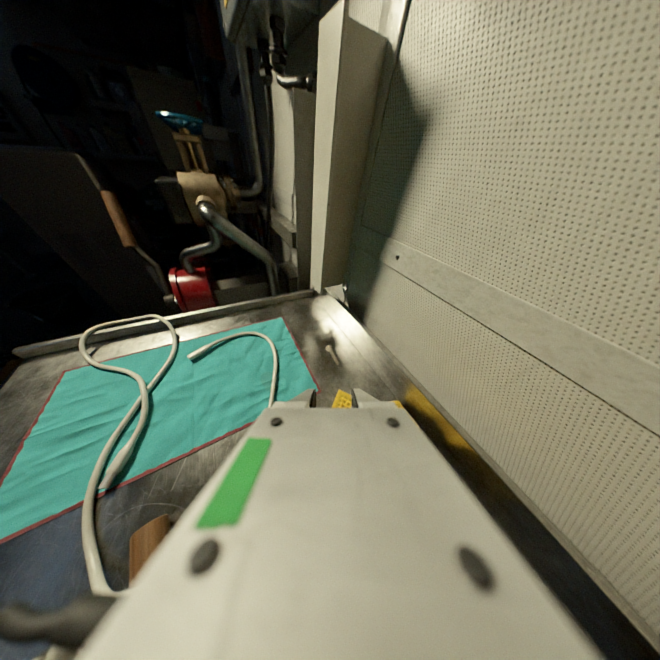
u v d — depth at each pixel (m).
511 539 0.181
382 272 0.276
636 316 0.104
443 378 0.234
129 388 0.256
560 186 0.114
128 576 0.146
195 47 0.900
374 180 0.240
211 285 0.518
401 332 0.277
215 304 0.489
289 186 0.496
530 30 0.105
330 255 0.319
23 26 1.309
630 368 0.109
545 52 0.103
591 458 0.136
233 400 0.259
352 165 0.236
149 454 0.204
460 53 0.134
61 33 1.394
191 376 0.279
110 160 1.941
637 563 0.129
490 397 0.189
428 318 0.228
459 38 0.132
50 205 0.689
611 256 0.105
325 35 0.159
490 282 0.161
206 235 1.522
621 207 0.098
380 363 0.299
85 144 1.716
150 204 1.971
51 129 1.594
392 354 0.279
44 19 1.328
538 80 0.108
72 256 0.804
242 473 0.058
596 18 0.088
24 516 0.161
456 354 0.209
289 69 0.338
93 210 0.762
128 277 0.971
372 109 0.205
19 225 1.930
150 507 0.175
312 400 0.134
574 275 0.119
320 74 0.178
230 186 0.544
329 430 0.080
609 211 0.101
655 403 0.104
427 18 0.144
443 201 0.175
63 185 0.680
